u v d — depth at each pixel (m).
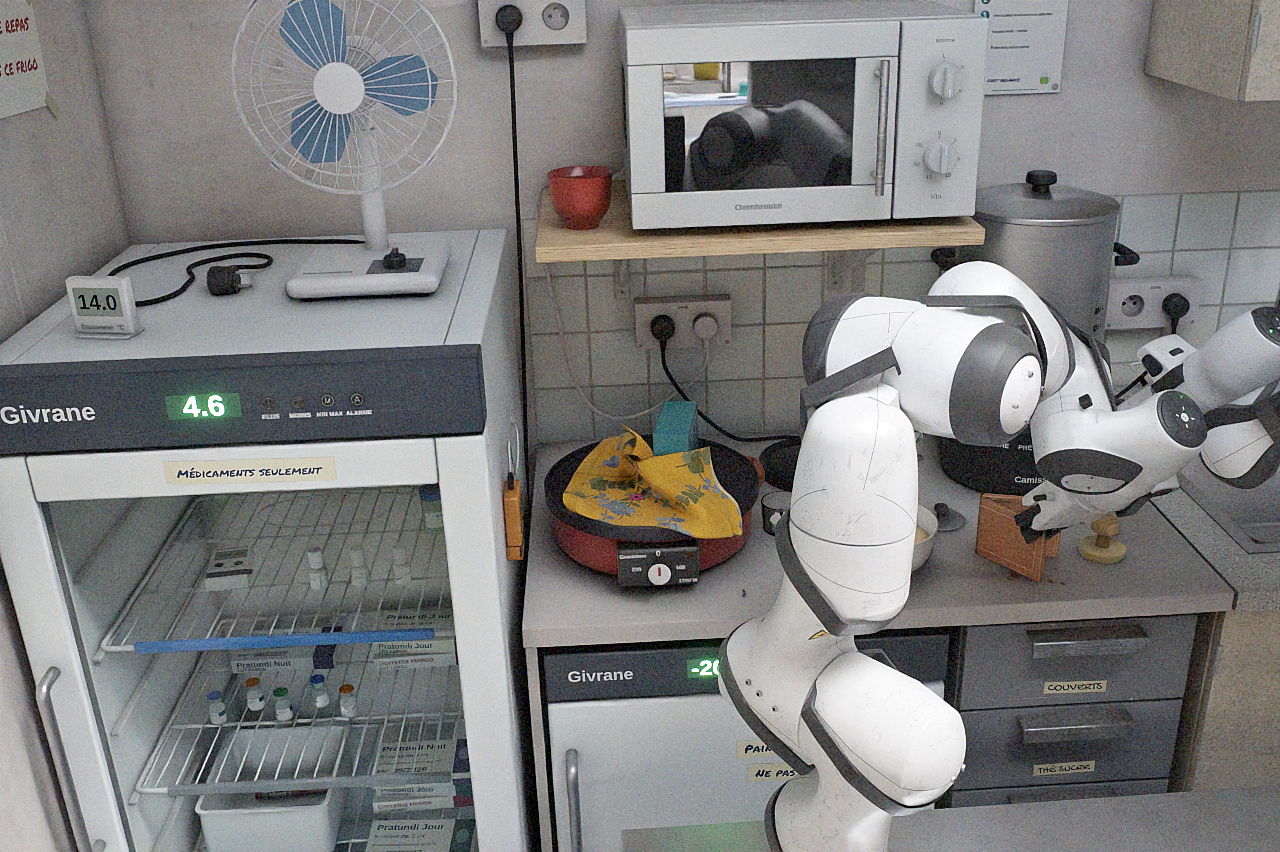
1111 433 1.323
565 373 2.089
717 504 1.649
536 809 1.983
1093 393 1.349
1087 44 1.913
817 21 1.541
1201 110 1.962
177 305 1.608
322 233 1.978
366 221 1.689
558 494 1.731
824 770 1.092
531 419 2.122
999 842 1.422
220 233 1.970
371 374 1.389
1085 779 1.777
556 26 1.845
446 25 1.860
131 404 1.390
